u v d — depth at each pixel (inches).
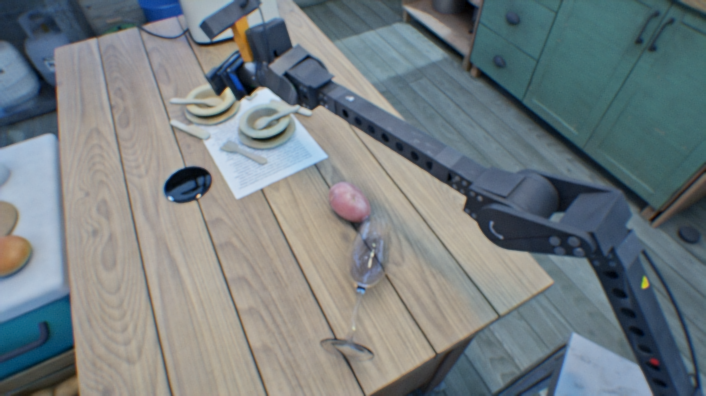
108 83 40.07
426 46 105.24
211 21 24.23
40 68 86.09
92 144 34.34
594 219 14.61
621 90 62.77
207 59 42.50
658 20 53.98
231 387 21.77
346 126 35.30
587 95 68.88
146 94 38.76
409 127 21.06
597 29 62.61
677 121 57.03
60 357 39.08
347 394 21.49
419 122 86.02
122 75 40.92
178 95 38.56
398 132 20.84
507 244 17.51
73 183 31.48
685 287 60.66
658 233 67.06
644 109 60.77
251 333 23.68
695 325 56.94
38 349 38.16
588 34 64.31
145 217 29.25
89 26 94.59
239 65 28.14
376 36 108.77
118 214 29.45
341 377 22.05
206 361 22.67
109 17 96.71
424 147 20.01
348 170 31.95
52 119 88.57
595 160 78.15
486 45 86.16
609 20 60.31
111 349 23.13
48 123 87.71
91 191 30.92
